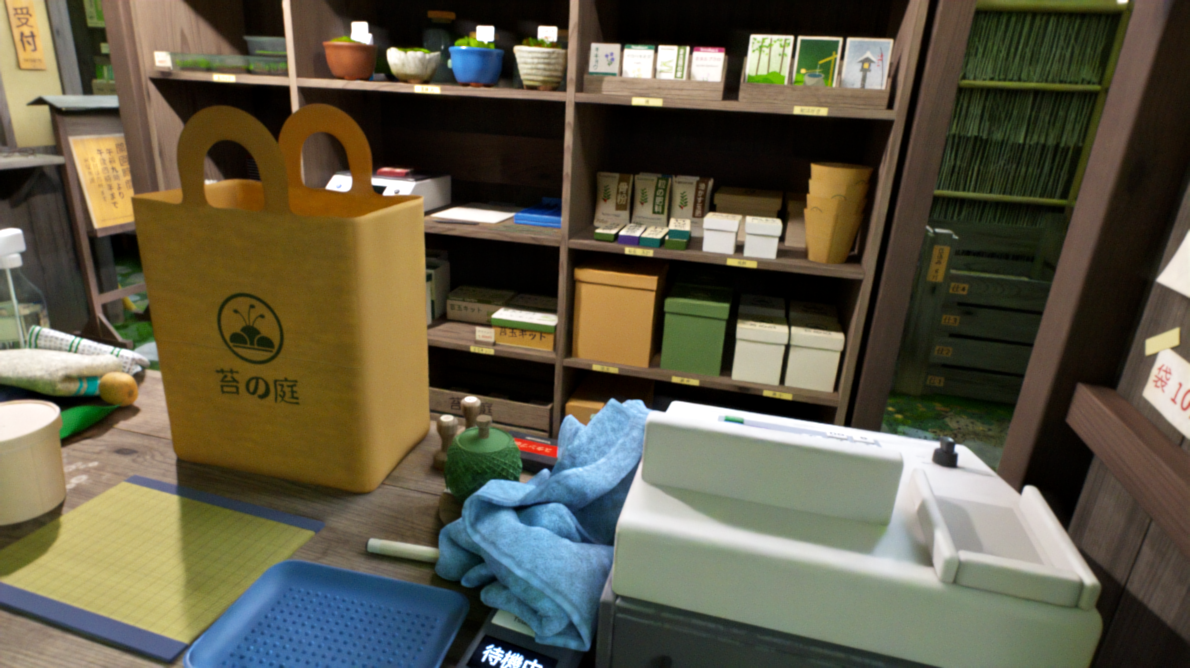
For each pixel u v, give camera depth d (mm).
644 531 505
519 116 2296
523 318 2065
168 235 744
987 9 3326
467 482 723
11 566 650
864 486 514
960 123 3525
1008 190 3564
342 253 699
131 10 2017
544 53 1772
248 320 756
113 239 5058
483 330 2065
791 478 528
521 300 2234
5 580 632
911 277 1663
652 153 2188
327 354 746
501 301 2217
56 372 920
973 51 3418
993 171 3554
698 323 1897
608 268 1948
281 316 744
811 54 1651
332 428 777
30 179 2994
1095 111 3332
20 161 2836
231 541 700
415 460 875
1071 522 724
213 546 691
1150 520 593
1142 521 603
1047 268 3416
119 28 2029
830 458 515
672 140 2189
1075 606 445
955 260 3630
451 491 747
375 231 735
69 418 883
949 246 3003
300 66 1957
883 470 507
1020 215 3584
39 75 3112
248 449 816
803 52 1655
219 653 565
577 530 643
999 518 536
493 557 592
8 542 688
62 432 870
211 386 798
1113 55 3239
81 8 4591
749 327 1861
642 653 525
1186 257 585
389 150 2427
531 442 896
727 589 499
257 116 2559
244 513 745
